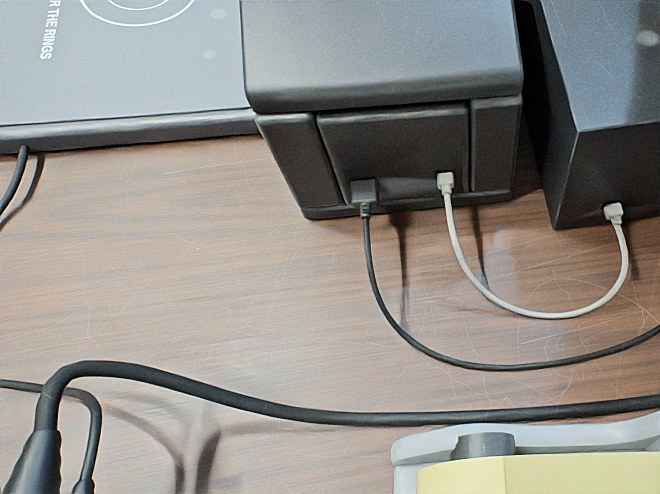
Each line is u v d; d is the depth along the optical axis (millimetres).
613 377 368
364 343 376
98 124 426
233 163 439
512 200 428
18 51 451
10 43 454
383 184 385
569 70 338
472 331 380
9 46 453
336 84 316
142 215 418
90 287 393
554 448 318
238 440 349
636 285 397
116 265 400
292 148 344
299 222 417
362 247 408
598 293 394
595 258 406
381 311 386
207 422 354
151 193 426
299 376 366
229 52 457
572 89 331
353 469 342
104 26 465
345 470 342
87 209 419
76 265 400
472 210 423
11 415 357
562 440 317
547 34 357
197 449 347
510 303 390
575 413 351
